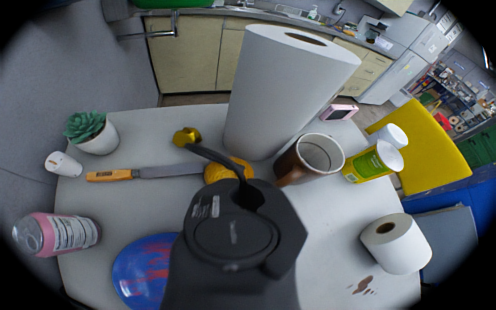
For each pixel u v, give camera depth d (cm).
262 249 5.6
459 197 48.2
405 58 102.3
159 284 13.4
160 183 23.4
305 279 16.7
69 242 9.6
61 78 21.0
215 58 100.4
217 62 104.3
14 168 11.1
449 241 21.8
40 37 11.4
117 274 12.2
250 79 13.3
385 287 14.4
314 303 13.6
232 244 6.0
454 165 35.2
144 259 15.2
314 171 18.5
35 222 7.5
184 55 92.3
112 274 11.8
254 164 28.2
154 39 74.2
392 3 63.9
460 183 55.2
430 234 29.3
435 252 24.3
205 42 85.6
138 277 13.3
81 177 20.7
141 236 17.9
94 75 33.6
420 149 49.6
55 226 9.1
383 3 66.6
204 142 29.2
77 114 17.5
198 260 5.6
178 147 27.8
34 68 13.2
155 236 17.0
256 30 10.2
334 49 10.8
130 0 27.0
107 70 40.3
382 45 102.5
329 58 8.9
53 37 14.4
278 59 10.1
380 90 156.8
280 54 9.7
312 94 12.5
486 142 90.3
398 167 20.7
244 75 13.6
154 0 25.8
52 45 15.2
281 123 16.9
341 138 35.8
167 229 19.4
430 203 67.6
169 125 30.3
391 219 19.9
